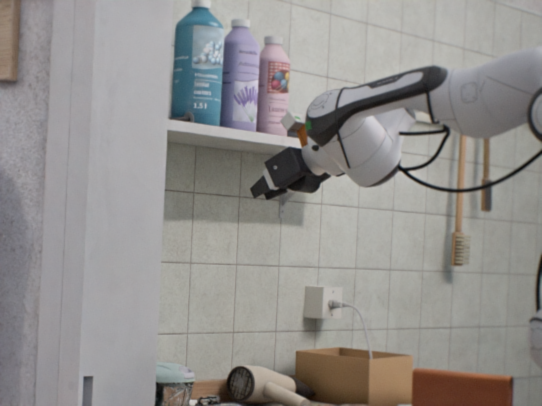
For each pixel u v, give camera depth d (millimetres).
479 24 3687
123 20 1781
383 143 2208
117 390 1802
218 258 2943
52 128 1796
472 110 2050
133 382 1823
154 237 1841
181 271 2858
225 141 2725
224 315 2965
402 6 3415
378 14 3341
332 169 2335
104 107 1763
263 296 3061
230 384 2923
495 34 3751
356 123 2171
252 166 3013
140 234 1821
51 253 1792
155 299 1848
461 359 3692
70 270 1766
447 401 2710
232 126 2773
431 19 3514
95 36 1746
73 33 1773
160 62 1836
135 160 1808
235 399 2906
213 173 2919
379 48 3350
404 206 3459
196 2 2703
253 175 3017
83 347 1753
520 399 3938
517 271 3894
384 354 3082
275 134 2858
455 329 3663
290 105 3103
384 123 2248
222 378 2969
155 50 1827
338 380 2993
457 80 2068
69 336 1764
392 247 3427
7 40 1854
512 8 3812
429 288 3560
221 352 2963
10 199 1870
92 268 1759
